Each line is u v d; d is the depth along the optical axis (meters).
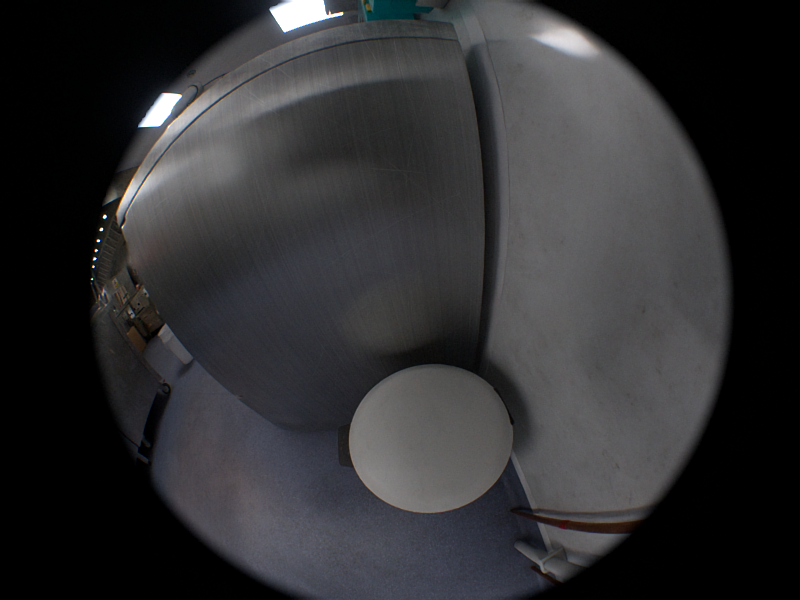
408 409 0.249
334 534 0.245
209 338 0.240
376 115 0.141
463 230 0.237
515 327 0.284
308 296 0.246
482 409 0.236
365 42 0.076
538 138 0.124
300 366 0.321
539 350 0.227
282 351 0.292
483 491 0.155
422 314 0.303
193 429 0.436
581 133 0.077
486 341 0.412
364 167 0.173
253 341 0.267
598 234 0.106
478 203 0.219
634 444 0.058
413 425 0.227
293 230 0.193
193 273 0.172
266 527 0.195
